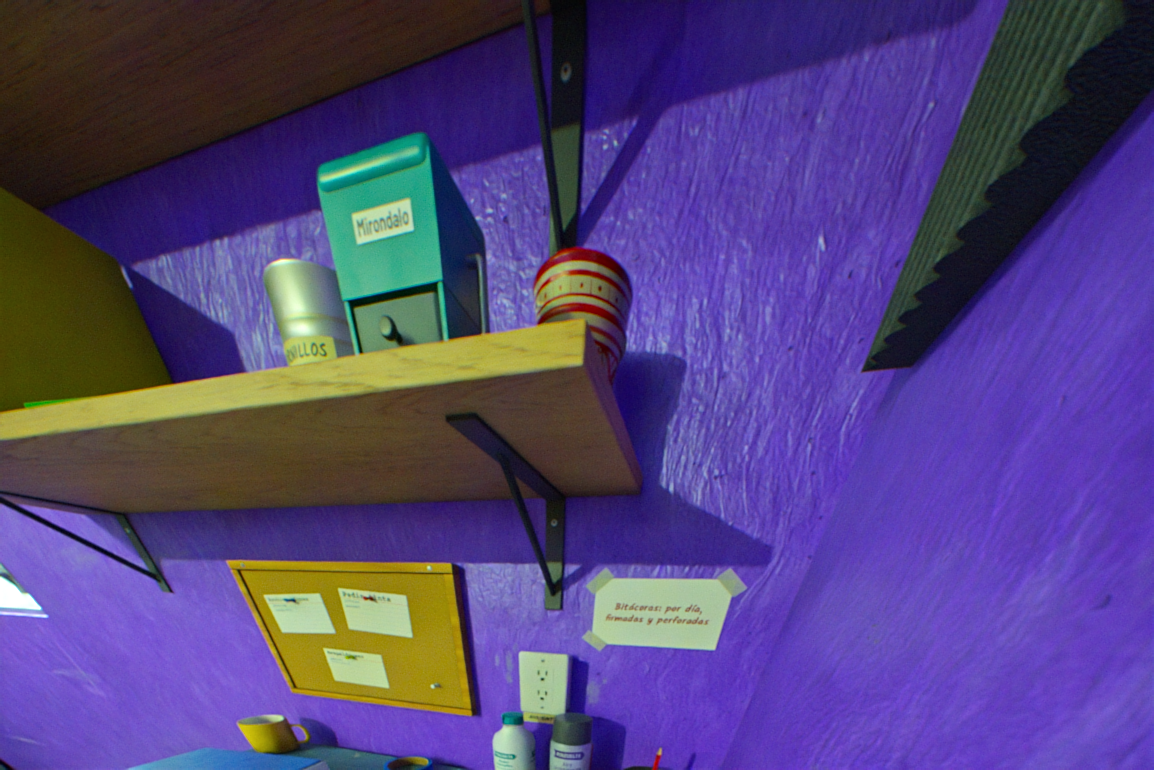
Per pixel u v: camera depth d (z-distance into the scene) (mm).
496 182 286
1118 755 82
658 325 307
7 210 324
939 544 169
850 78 225
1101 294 120
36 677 1022
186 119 300
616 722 563
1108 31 111
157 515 570
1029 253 162
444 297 209
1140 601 86
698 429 339
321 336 281
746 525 372
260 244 346
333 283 267
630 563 423
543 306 264
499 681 579
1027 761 102
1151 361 99
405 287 211
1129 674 85
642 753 586
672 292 294
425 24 245
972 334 190
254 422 261
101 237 377
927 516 186
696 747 550
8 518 668
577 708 568
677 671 486
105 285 380
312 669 666
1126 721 83
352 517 483
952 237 176
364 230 201
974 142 178
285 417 252
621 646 487
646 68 241
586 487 366
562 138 263
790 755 283
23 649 946
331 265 341
